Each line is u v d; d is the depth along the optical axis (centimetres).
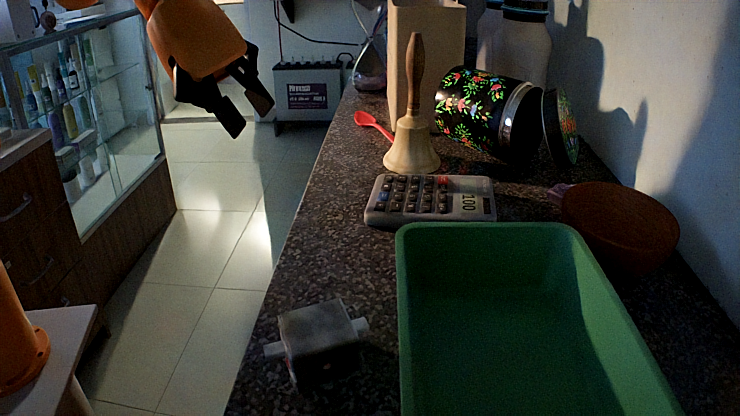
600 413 26.1
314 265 41.1
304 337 29.2
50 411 42.8
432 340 32.6
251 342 32.7
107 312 159.7
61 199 119.9
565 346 31.5
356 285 38.7
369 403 28.3
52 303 114.7
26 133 109.2
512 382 29.0
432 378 29.5
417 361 30.7
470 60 118.0
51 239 115.1
